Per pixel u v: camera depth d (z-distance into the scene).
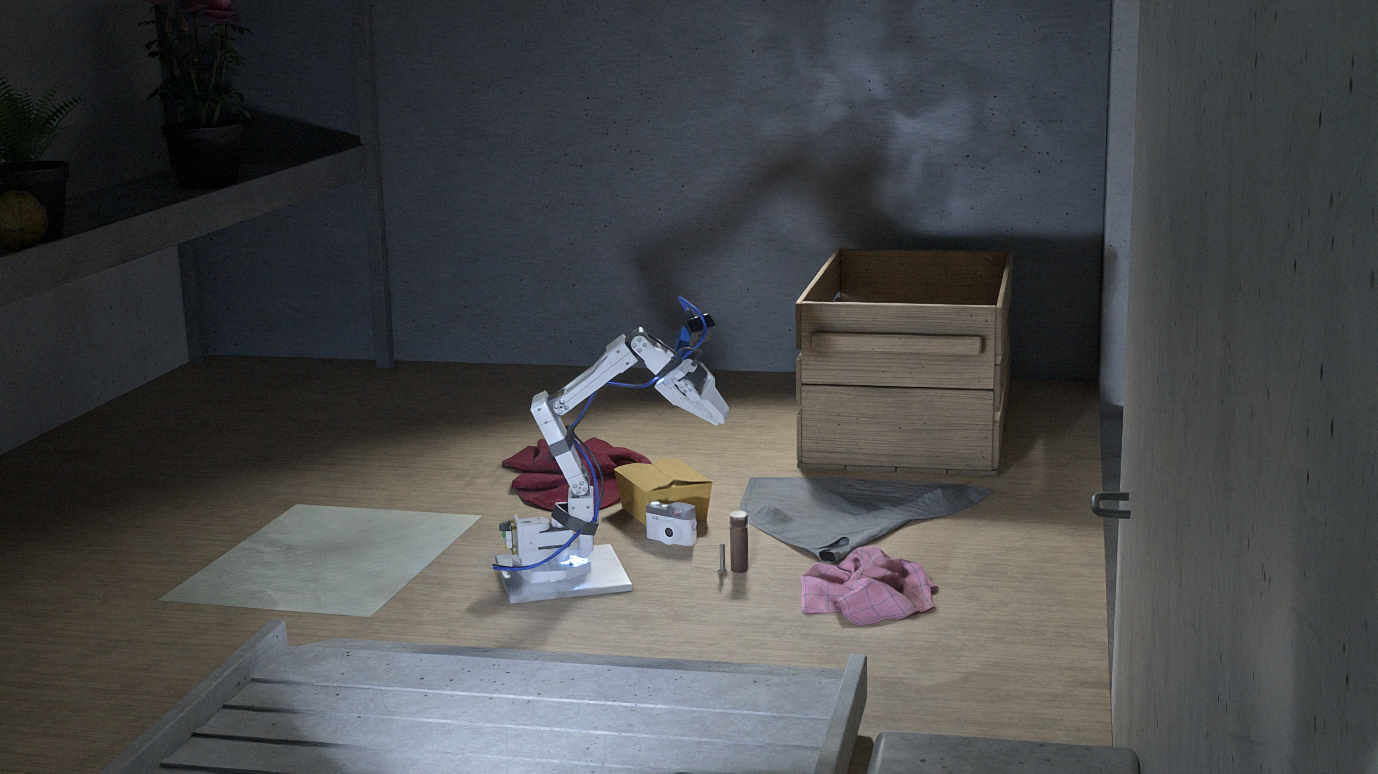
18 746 1.931
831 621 2.231
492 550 2.518
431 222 3.577
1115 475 2.923
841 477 2.816
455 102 3.501
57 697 2.056
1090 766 1.278
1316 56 0.468
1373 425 0.365
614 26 3.394
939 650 2.134
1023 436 3.019
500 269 3.572
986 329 2.744
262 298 3.701
